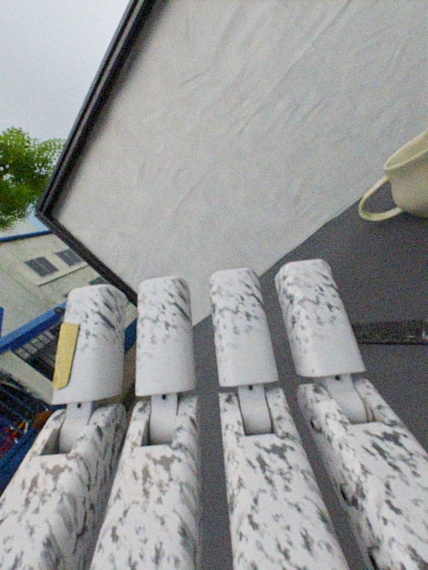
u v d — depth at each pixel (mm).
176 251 664
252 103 478
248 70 452
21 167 4679
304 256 497
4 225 6529
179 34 450
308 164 504
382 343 198
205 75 472
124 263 731
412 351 175
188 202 596
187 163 554
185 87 487
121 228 671
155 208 622
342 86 437
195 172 560
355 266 321
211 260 661
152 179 590
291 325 50
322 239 492
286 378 258
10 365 4674
